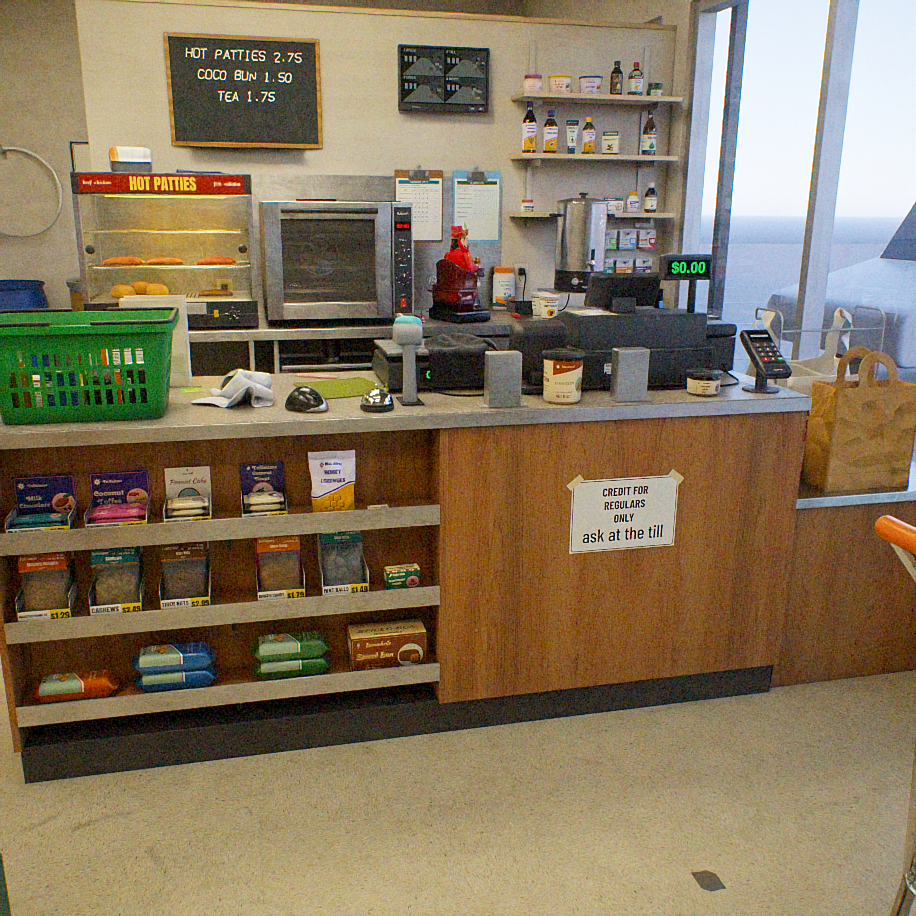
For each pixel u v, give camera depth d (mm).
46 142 6097
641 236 4514
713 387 2403
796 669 2726
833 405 2552
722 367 2757
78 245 3446
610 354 2465
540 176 4378
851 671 2776
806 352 3580
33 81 5985
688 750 2406
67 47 5978
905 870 1271
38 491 2172
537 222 4269
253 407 2251
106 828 2090
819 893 1906
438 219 4308
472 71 4117
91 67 3827
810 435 2666
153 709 2250
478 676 2440
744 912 1853
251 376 2313
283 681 2310
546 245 4475
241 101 3983
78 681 2234
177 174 3458
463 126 4235
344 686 2353
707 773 2308
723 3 3993
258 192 4107
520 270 4444
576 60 4271
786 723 2535
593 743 2435
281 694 2318
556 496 2350
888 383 2696
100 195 3417
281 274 3633
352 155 4158
